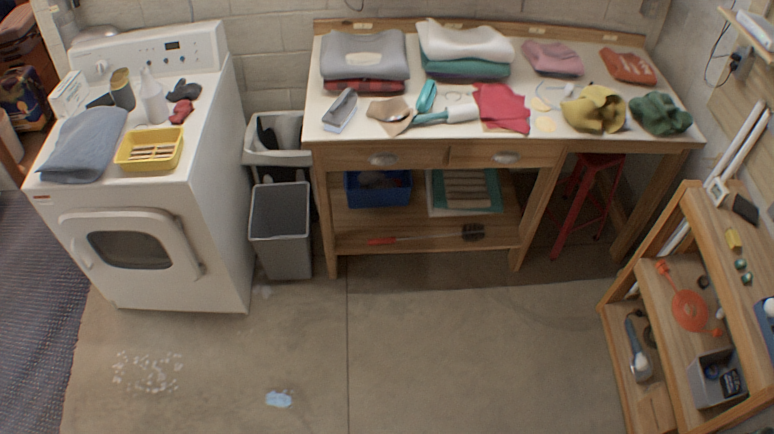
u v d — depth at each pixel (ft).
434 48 5.056
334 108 4.714
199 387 5.970
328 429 5.684
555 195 8.260
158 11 5.730
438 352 6.410
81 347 6.190
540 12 6.042
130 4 5.571
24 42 8.250
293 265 6.800
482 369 6.230
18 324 6.292
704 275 5.228
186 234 5.099
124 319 6.572
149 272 5.514
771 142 3.980
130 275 5.554
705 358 4.349
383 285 7.106
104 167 4.299
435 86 5.193
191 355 6.276
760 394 2.987
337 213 7.065
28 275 6.937
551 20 6.135
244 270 6.577
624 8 5.902
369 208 7.129
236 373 6.144
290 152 6.550
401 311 6.828
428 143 4.906
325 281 7.140
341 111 4.877
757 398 3.017
